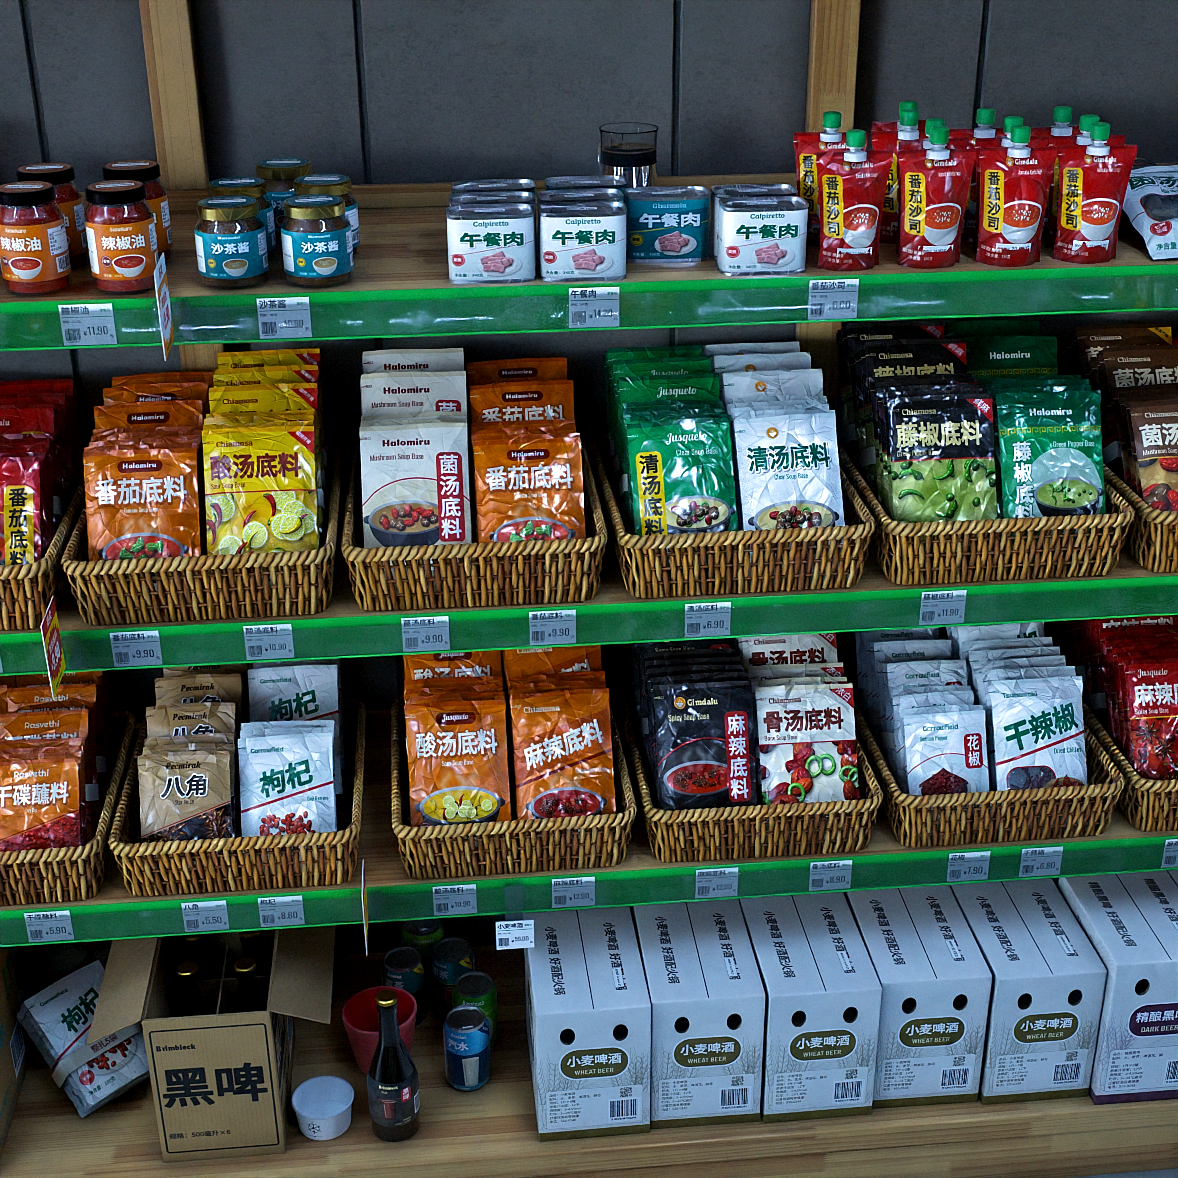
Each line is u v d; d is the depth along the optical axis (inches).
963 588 81.57
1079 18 88.21
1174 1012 92.26
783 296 74.30
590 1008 88.88
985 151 74.24
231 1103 89.79
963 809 87.41
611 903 87.52
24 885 83.81
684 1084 91.94
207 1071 88.70
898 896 97.67
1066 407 82.88
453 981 99.92
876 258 75.90
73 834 85.23
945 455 82.00
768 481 81.70
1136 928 93.23
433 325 73.24
